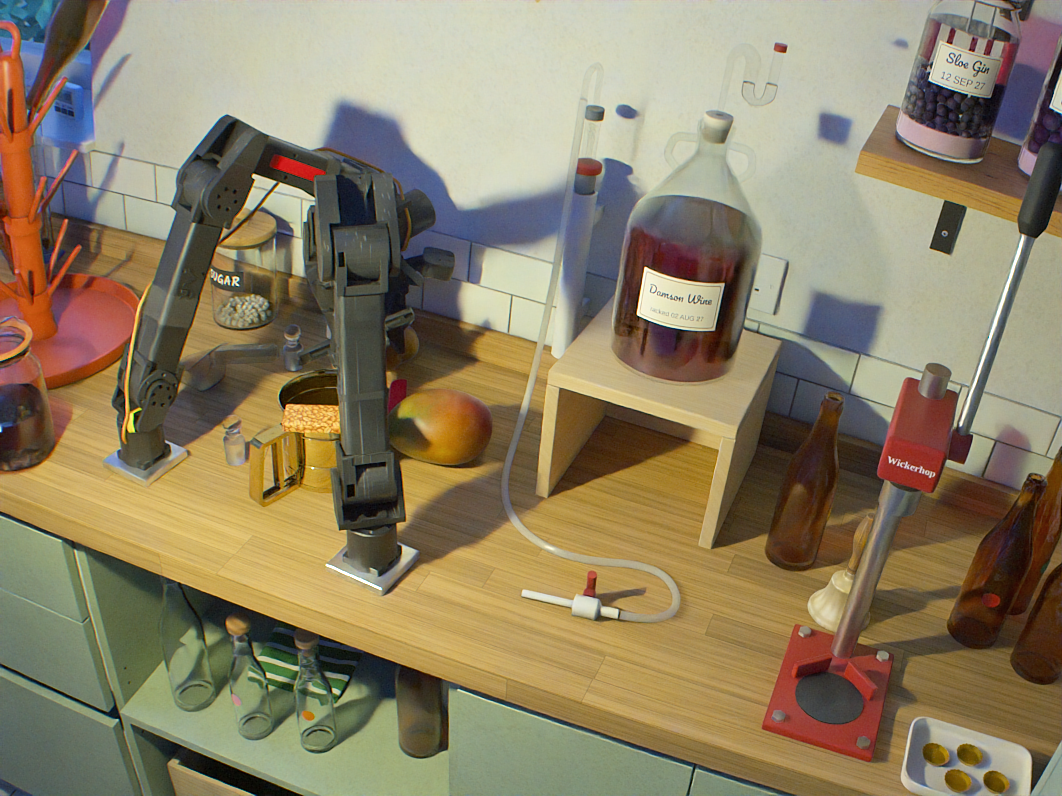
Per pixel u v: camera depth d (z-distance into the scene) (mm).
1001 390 1575
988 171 1229
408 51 1412
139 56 1466
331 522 1326
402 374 1604
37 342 1432
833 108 1374
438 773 1569
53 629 1392
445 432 1399
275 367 1544
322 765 1523
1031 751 1320
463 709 1292
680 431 1636
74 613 1357
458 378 1630
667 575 1405
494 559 1350
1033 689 1406
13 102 1208
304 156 1259
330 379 1388
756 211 1480
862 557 1261
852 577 1383
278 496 1328
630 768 1295
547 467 1432
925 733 1296
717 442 1636
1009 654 1447
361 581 1249
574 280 1514
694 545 1463
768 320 1577
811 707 1272
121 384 1247
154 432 1278
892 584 1500
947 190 1186
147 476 1284
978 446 1629
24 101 1226
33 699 1519
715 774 1275
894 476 1065
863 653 1364
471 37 1388
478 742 1324
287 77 1460
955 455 1095
